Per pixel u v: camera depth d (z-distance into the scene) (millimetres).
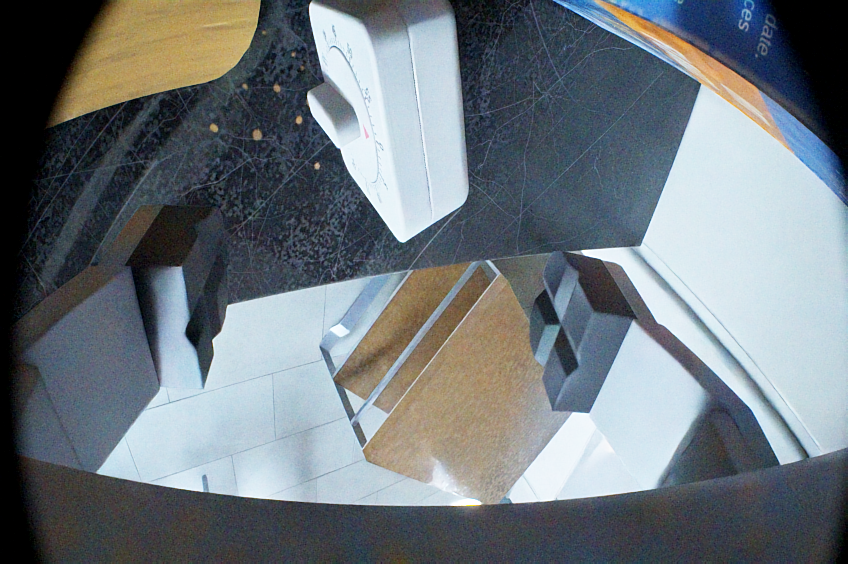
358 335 1539
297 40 134
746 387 357
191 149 132
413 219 135
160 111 116
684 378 54
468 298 1534
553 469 3049
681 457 52
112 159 112
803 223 275
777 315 315
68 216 108
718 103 328
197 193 143
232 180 150
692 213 383
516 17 181
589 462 2757
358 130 129
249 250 172
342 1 110
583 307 61
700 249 383
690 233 390
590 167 286
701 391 52
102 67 83
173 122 122
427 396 1195
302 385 1501
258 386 1372
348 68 114
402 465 1331
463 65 183
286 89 143
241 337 1223
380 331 1355
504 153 231
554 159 258
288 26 129
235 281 176
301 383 1493
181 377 53
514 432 1746
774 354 323
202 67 105
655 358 57
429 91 111
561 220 301
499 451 1763
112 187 117
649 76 264
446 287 1428
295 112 151
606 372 66
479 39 178
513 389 1508
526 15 183
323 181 177
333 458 1863
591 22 207
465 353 1190
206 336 55
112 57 83
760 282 327
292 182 168
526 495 3354
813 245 270
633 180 332
